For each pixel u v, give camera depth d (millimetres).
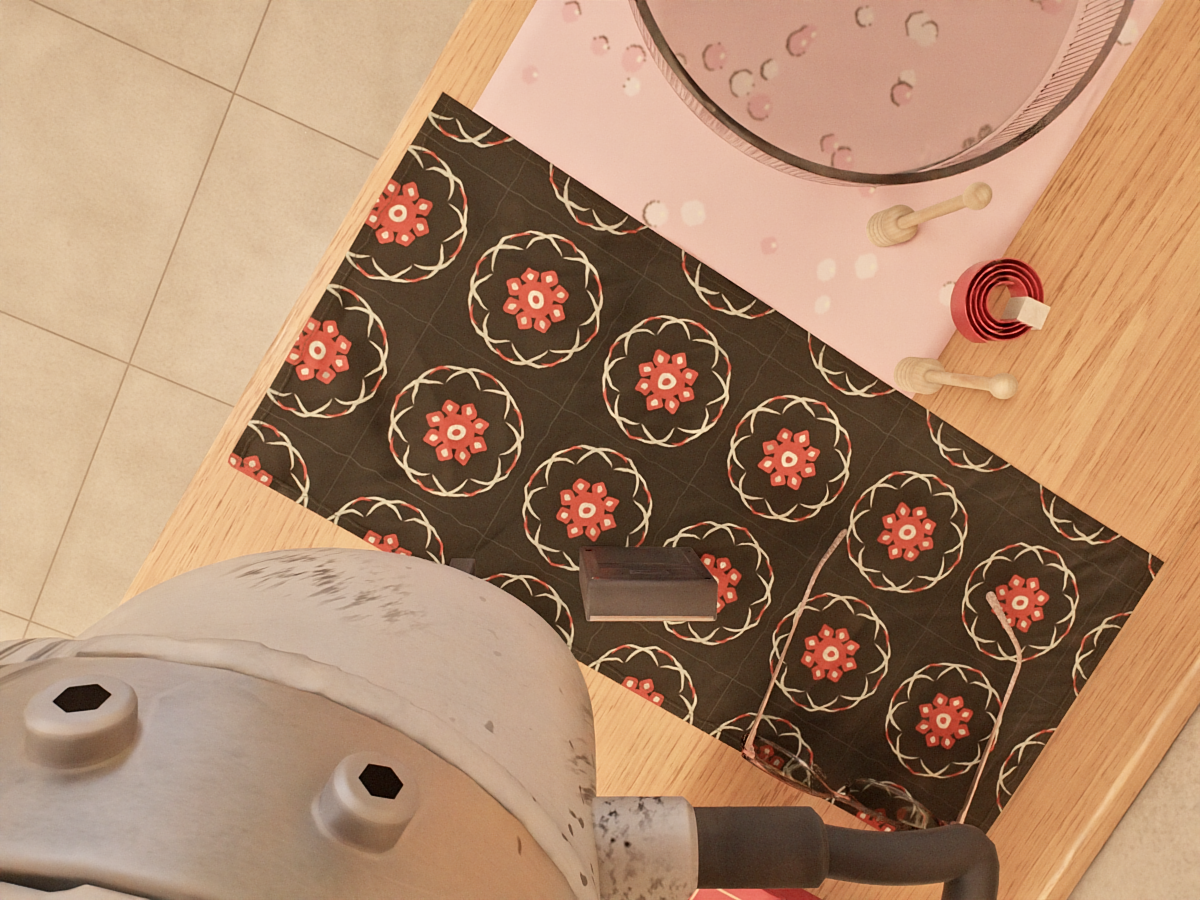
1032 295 477
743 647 503
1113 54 480
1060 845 483
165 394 1316
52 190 1264
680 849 91
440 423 470
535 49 451
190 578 106
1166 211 495
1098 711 510
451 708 85
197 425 1326
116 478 1324
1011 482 506
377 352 462
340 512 471
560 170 459
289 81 1276
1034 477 508
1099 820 473
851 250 480
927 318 489
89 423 1310
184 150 1275
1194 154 492
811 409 489
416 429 469
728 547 495
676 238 470
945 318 490
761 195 472
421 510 475
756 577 498
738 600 499
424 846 56
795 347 483
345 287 456
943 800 528
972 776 528
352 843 52
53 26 1237
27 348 1289
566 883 68
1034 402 502
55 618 1342
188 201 1284
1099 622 523
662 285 472
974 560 510
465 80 450
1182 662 476
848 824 525
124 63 1252
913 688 517
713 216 471
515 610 112
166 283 1296
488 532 480
